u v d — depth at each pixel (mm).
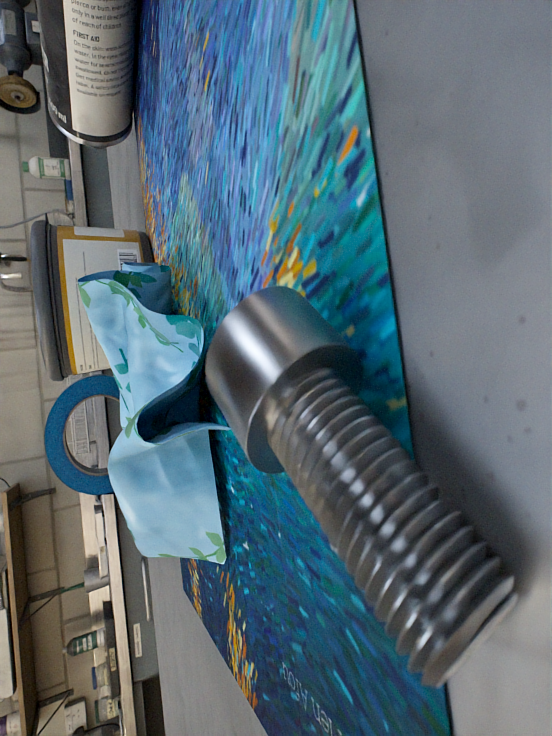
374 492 69
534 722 65
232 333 89
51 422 405
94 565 2087
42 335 297
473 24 65
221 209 177
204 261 207
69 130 335
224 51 158
